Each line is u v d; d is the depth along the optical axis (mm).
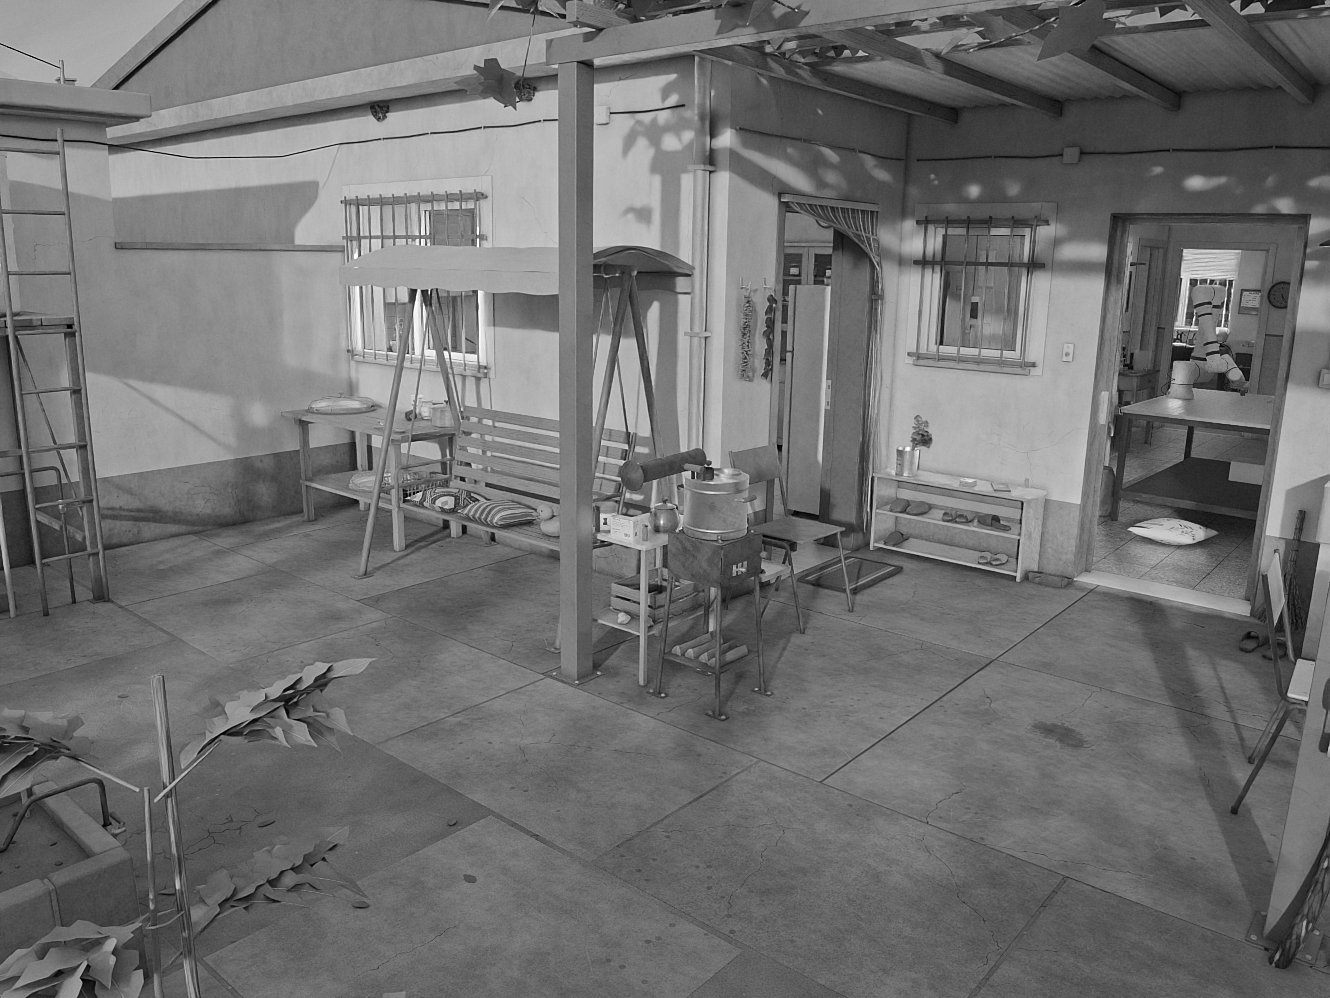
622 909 2816
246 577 5648
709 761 3675
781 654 4701
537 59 5148
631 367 5476
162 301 6131
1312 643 4701
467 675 4388
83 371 4919
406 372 6788
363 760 3624
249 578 5627
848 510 6373
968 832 3235
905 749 3793
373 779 3494
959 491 6298
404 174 6469
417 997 2452
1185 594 5648
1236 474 7616
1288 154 4867
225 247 6359
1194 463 8308
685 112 4973
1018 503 6064
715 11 3361
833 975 2562
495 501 5369
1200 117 5092
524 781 3506
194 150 8201
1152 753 3778
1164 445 10540
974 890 2924
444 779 3505
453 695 4184
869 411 6222
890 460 6575
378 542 6400
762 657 4237
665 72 5012
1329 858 2533
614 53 3668
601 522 4360
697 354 5073
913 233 6209
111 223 5829
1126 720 4057
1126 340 10634
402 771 3554
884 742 3847
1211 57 4284
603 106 5260
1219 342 14931
